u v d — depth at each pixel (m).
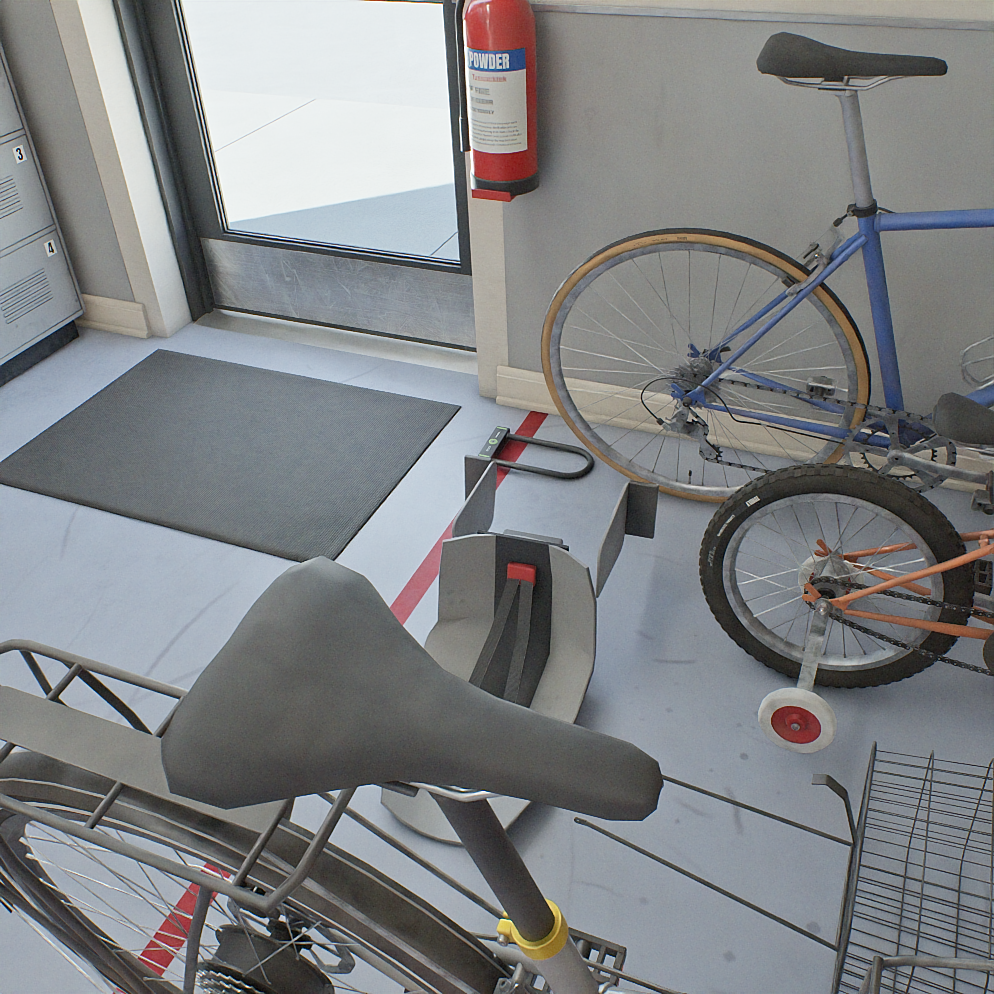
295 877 0.666
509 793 0.530
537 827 1.590
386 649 0.582
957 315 2.055
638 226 2.216
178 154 2.845
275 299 3.015
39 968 1.434
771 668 1.843
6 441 2.578
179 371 2.833
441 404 2.633
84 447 2.532
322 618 0.594
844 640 1.893
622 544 1.970
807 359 2.241
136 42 2.631
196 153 2.818
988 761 1.658
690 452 2.417
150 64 2.676
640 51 1.999
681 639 1.912
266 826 0.715
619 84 2.053
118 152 2.676
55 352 2.966
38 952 1.453
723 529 1.706
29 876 0.819
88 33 2.502
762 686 1.809
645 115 2.069
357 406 2.641
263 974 0.970
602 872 1.522
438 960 0.778
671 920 1.455
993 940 1.412
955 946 1.405
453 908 1.484
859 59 1.498
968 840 1.541
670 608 1.982
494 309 2.494
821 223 2.055
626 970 1.398
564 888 1.503
